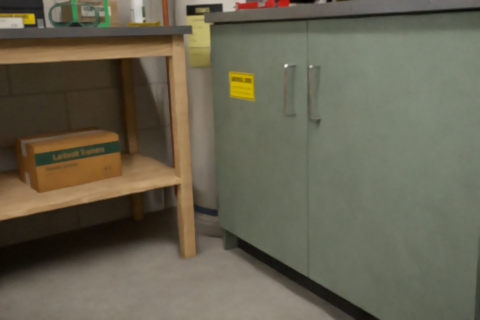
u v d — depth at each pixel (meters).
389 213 1.250
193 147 2.181
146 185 1.812
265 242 1.732
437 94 1.089
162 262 1.934
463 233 1.088
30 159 1.767
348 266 1.403
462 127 1.052
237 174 1.818
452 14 1.034
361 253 1.352
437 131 1.102
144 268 1.890
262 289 1.713
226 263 1.909
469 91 1.027
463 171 1.065
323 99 1.385
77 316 1.587
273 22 1.516
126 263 1.935
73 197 1.701
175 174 1.938
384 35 1.182
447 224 1.117
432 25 1.075
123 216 2.398
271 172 1.640
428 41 1.088
